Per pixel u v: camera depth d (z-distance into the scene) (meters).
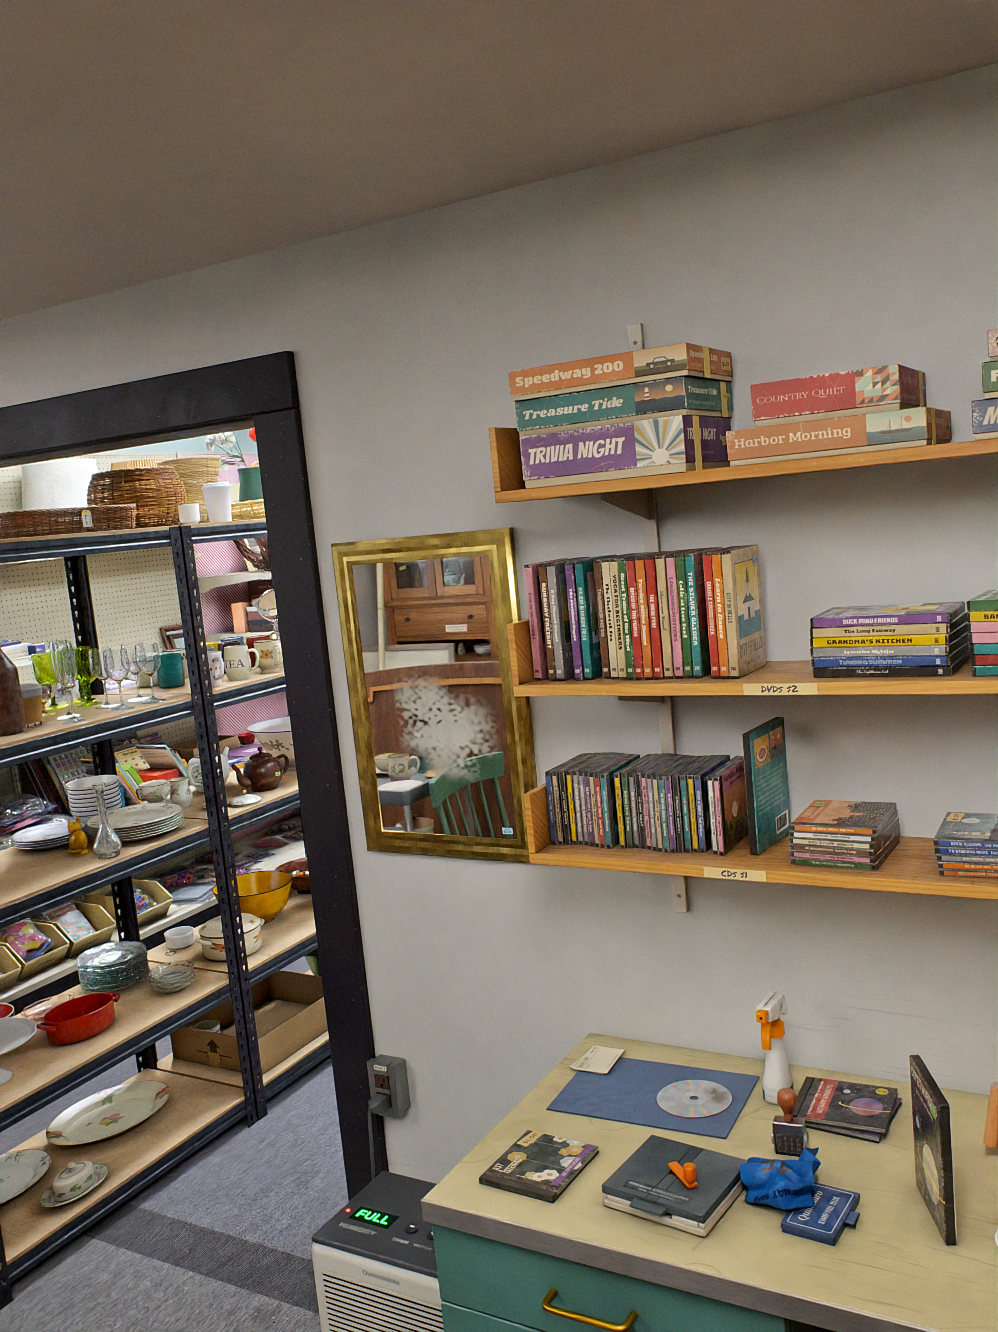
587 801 1.914
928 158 1.658
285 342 2.271
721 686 1.704
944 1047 1.851
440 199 2.011
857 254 1.726
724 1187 1.581
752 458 1.633
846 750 1.853
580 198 1.925
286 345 2.271
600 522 2.000
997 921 1.780
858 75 1.594
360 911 2.409
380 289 2.144
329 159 1.735
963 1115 1.764
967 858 1.602
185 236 2.091
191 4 1.192
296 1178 3.233
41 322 2.595
